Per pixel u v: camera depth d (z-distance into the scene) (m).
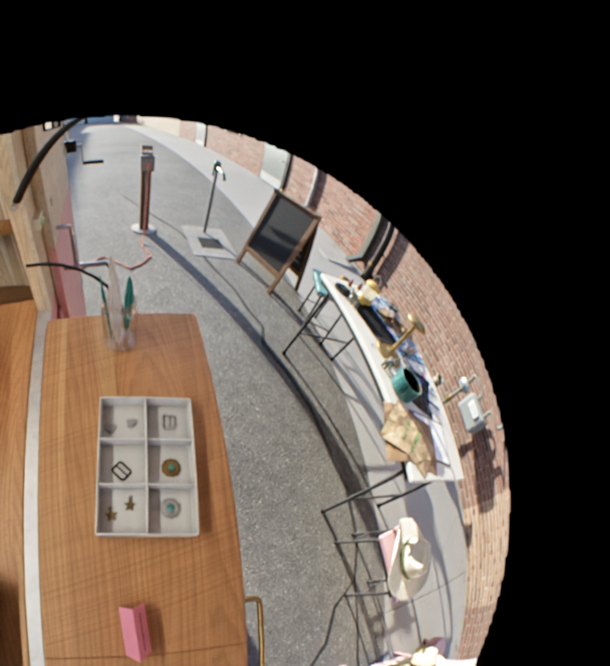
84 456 0.571
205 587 0.516
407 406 0.902
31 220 0.448
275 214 1.408
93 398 0.599
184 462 0.563
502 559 0.724
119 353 0.625
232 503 0.549
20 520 0.584
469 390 1.175
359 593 1.309
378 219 1.055
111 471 0.560
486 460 1.109
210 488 0.556
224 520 0.542
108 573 0.523
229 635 0.496
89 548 0.533
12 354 0.676
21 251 0.511
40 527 0.541
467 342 0.875
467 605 1.298
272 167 2.306
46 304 0.688
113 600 0.513
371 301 0.992
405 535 1.042
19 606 0.547
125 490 0.552
